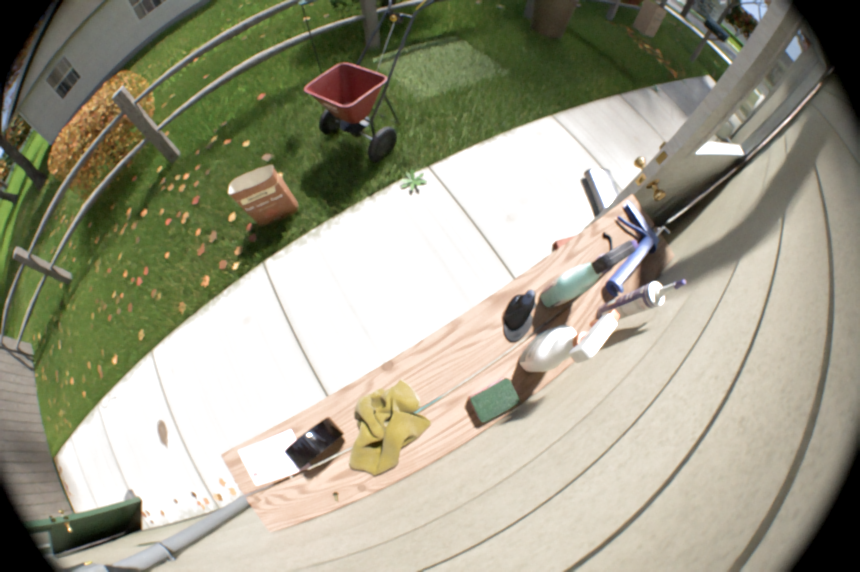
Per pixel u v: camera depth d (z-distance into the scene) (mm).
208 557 392
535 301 681
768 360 126
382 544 310
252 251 1674
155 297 1630
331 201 1803
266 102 2078
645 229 702
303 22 2596
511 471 361
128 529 992
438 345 655
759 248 262
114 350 1460
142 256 1722
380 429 542
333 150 1921
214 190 1833
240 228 1711
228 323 1590
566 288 561
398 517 388
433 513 354
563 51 2347
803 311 103
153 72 2652
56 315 1516
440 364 643
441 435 600
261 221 1689
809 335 82
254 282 1661
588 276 516
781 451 56
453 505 351
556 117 2042
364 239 1730
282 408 1464
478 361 645
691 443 155
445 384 632
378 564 259
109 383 1388
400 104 1971
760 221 305
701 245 578
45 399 1194
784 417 72
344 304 1627
